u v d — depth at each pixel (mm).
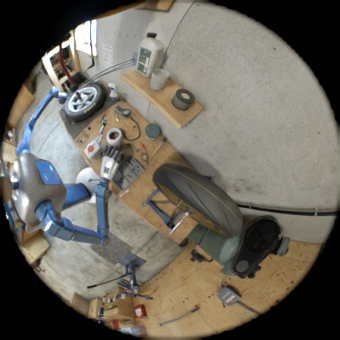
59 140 1224
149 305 747
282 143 269
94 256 1214
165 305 692
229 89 297
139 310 585
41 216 181
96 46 307
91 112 693
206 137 615
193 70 317
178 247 1780
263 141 347
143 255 1547
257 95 232
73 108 674
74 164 1341
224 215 311
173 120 393
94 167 749
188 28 131
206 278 932
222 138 530
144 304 786
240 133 421
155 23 128
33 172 196
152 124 850
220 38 127
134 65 433
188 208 566
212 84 327
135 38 235
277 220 557
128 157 836
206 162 819
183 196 357
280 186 394
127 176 834
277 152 315
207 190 336
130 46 297
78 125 702
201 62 263
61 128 1238
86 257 1138
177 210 943
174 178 392
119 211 1539
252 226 703
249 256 482
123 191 814
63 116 629
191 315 374
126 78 333
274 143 305
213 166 790
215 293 612
